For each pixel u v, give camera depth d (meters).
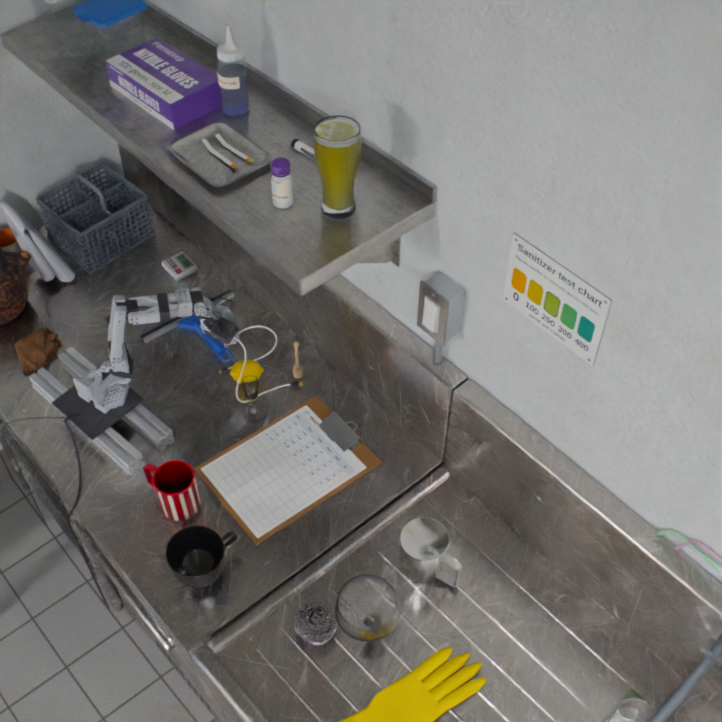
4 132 2.236
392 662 1.666
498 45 1.271
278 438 1.978
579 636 1.692
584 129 1.230
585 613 1.723
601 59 1.143
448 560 1.710
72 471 1.925
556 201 1.349
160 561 1.787
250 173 1.633
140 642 2.624
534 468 1.672
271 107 1.770
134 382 2.086
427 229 1.644
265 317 2.217
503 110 1.334
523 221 1.431
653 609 1.596
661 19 1.039
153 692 2.524
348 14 1.493
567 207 1.337
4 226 2.407
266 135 1.709
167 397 2.057
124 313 1.831
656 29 1.053
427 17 1.352
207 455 1.954
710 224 1.144
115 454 1.905
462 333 1.729
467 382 1.772
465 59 1.338
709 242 1.160
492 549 1.818
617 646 1.676
